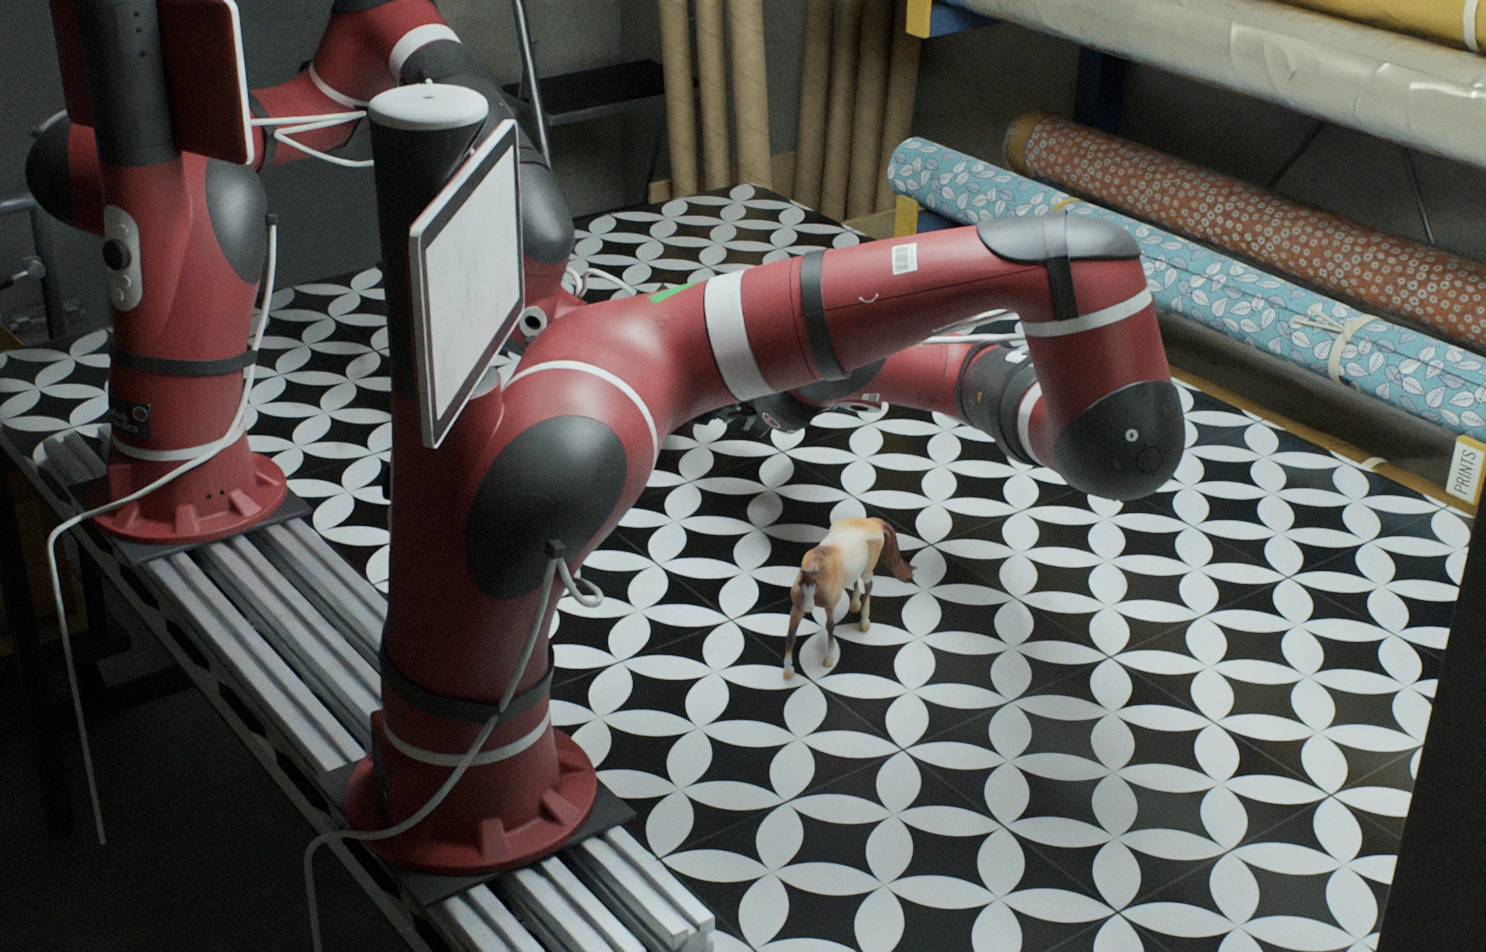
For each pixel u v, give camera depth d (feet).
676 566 6.595
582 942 4.705
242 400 6.445
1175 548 6.752
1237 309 7.966
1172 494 7.114
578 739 5.683
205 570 6.529
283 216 12.930
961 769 5.575
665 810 5.385
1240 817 5.391
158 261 6.104
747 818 5.358
